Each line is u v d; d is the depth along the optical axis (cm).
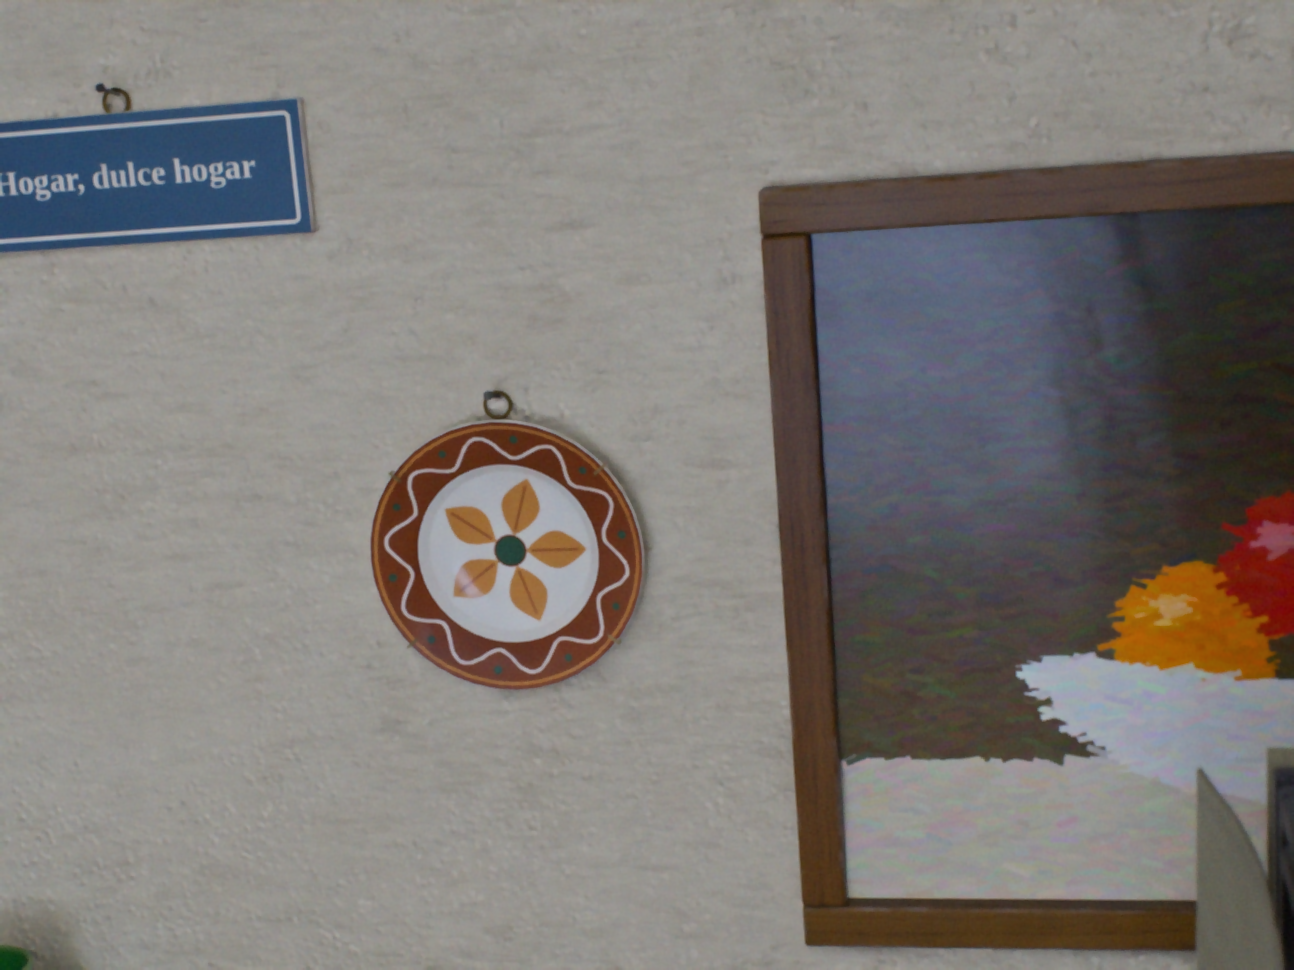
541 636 149.2
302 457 151.3
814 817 147.4
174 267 149.9
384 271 146.8
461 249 145.2
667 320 143.4
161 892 162.2
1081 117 134.6
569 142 141.9
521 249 144.3
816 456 141.2
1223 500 137.9
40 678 160.0
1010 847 146.6
